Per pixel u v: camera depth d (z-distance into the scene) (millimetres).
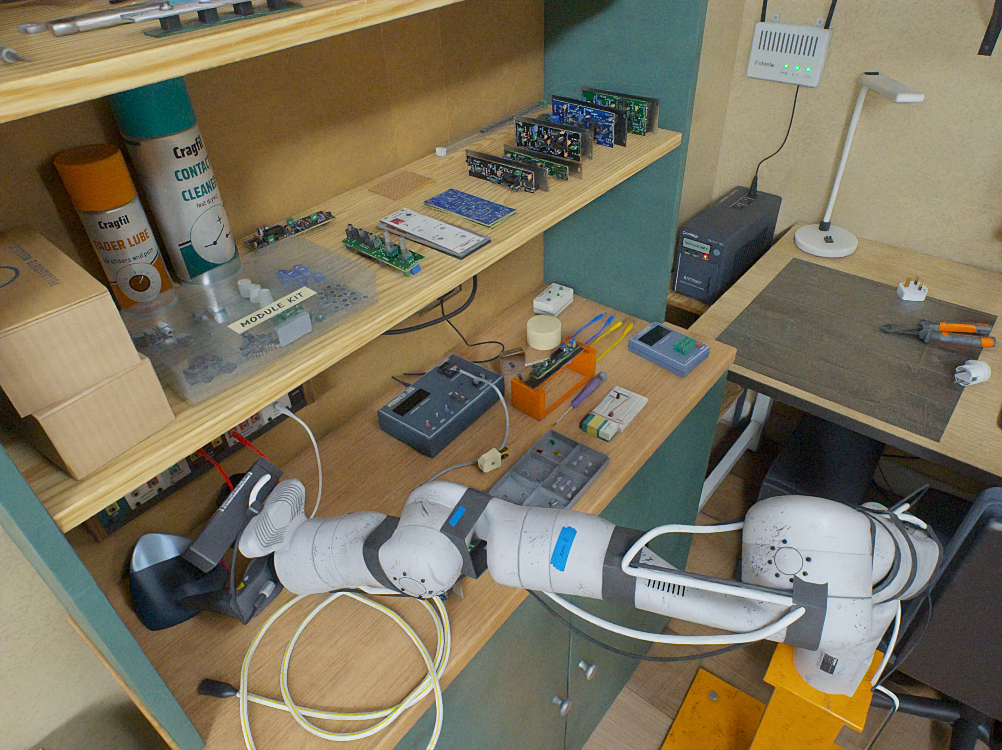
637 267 1173
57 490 488
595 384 1072
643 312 1215
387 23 828
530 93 1089
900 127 1538
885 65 1497
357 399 1041
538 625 914
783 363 1306
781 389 1250
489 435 1007
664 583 537
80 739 903
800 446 1629
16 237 524
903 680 1576
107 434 498
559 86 1090
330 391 989
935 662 1040
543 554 562
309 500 921
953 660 1015
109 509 730
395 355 1072
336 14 491
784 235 1703
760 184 1805
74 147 618
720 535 1906
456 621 774
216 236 676
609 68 1020
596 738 1497
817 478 1549
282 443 954
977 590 910
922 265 1570
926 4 1400
